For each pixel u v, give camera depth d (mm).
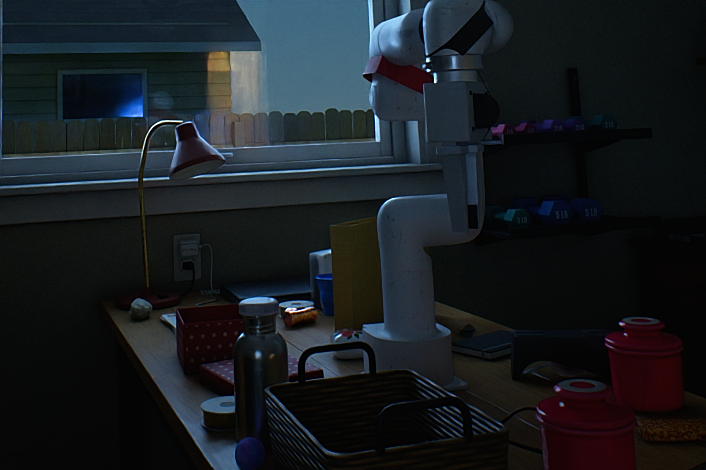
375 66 1398
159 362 1543
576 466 891
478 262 2494
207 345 1472
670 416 1160
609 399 955
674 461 1009
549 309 2540
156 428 2158
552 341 1342
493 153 2562
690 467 990
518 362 1349
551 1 2705
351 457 799
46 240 2147
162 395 1354
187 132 2036
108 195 2195
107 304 2101
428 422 1011
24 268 2121
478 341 1541
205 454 1091
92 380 2130
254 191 2311
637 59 2771
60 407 2098
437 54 1189
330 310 1873
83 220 2180
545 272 2554
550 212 2324
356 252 1644
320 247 2357
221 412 1177
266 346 1109
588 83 2701
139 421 2052
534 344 1347
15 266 2116
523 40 2653
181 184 2235
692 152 2781
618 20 2772
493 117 1177
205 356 1468
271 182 2329
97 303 2160
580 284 2584
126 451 2034
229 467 1045
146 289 2075
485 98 1170
